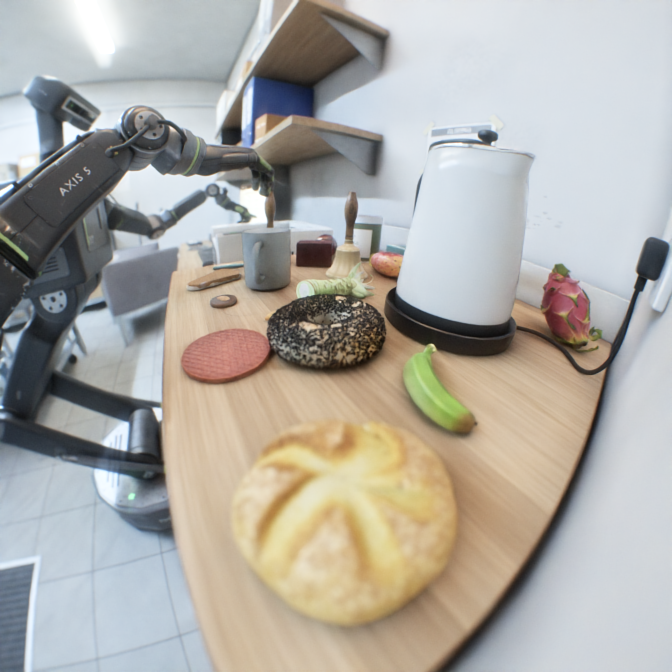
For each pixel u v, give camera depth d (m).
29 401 0.373
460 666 0.053
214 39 1.357
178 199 2.528
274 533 0.077
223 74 2.039
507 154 0.173
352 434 0.114
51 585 0.351
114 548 0.559
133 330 1.974
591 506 0.084
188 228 2.759
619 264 0.277
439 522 0.081
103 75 1.354
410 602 0.074
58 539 0.492
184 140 0.228
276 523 0.079
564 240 0.351
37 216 0.118
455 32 0.338
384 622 0.067
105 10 0.636
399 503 0.085
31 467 0.681
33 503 0.554
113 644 0.297
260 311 0.323
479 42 0.314
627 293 0.275
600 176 0.261
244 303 0.344
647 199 0.210
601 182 0.263
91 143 0.143
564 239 0.351
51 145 0.270
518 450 0.146
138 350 1.706
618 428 0.117
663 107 0.136
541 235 0.387
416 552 0.069
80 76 1.204
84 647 0.251
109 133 0.156
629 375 0.155
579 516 0.089
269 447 0.116
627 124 0.191
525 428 0.163
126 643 0.315
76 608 0.334
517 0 0.208
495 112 0.368
